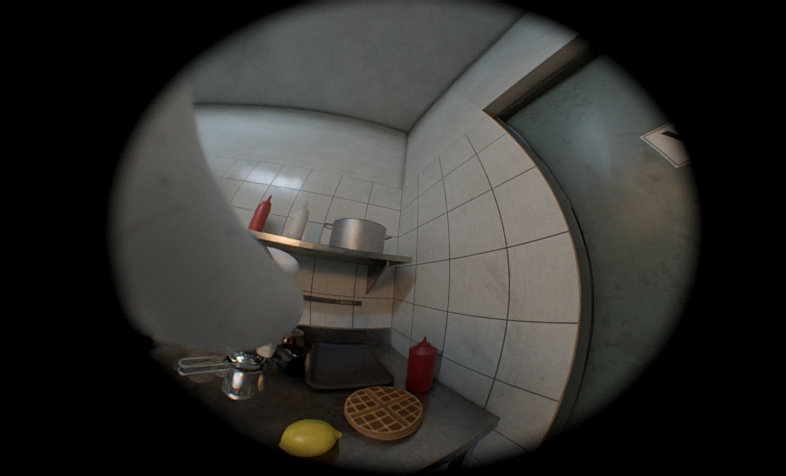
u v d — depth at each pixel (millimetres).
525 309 217
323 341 494
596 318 120
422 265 608
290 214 665
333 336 527
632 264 93
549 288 192
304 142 826
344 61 488
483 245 378
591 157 173
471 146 483
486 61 349
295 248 446
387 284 765
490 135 395
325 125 965
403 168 1124
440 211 592
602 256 156
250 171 596
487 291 322
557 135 248
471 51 367
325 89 746
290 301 74
